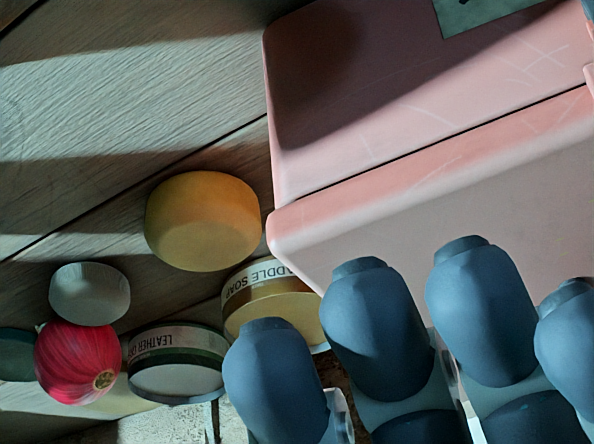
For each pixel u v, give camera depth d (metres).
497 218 0.283
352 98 0.308
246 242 0.458
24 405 0.741
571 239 0.301
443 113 0.280
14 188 0.455
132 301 0.580
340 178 0.292
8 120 0.405
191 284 0.566
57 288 0.513
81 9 0.349
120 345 0.640
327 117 0.310
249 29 0.372
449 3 0.307
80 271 0.513
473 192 0.268
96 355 0.548
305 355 0.070
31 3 0.341
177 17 0.360
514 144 0.256
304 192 0.298
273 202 0.492
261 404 0.068
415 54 0.303
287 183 0.303
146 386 0.634
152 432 0.754
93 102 0.402
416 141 0.280
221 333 0.626
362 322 0.067
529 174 0.262
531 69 0.269
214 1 0.355
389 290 0.068
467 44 0.291
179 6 0.355
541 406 0.066
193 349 0.595
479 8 0.297
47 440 0.839
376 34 0.321
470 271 0.061
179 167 0.455
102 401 0.709
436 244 0.294
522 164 0.257
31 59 0.371
